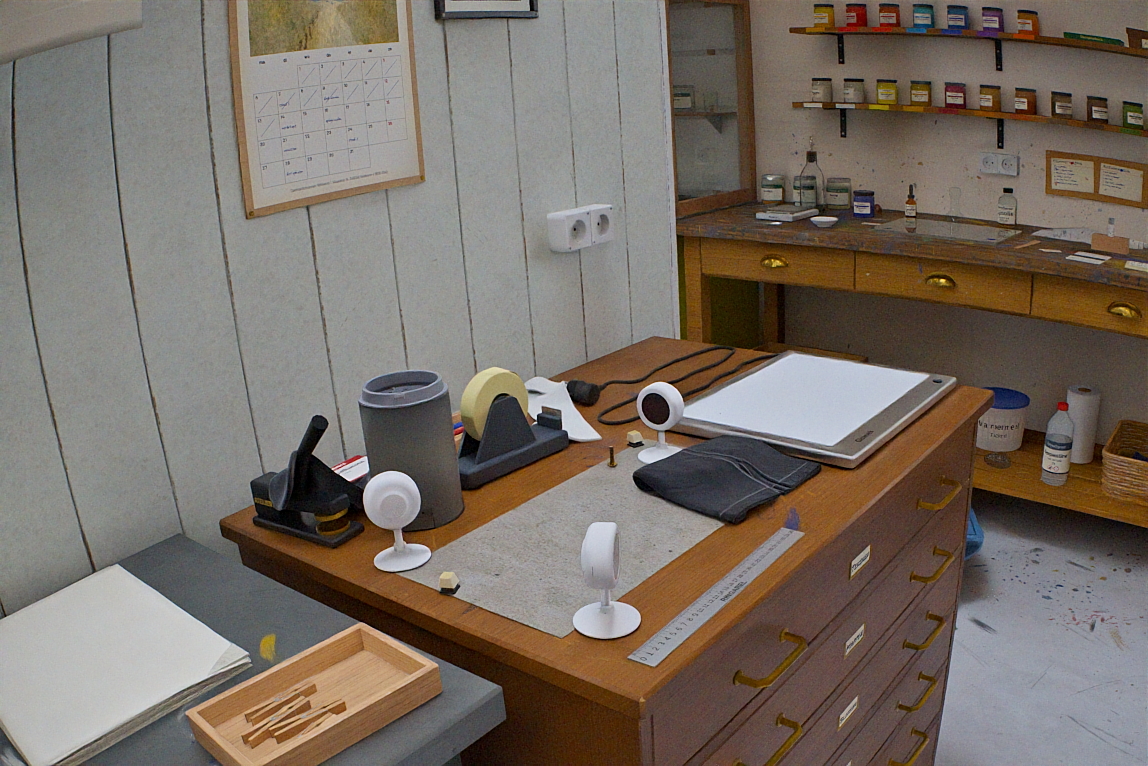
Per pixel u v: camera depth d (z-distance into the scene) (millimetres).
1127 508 2543
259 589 1049
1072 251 2471
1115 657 2230
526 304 1650
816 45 3108
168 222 1088
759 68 3280
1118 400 2942
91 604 998
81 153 960
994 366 3190
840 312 3487
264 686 839
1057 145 2738
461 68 1398
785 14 3124
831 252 2772
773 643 1074
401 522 1063
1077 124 2527
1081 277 2289
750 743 1090
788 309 3619
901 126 3051
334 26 1190
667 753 936
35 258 952
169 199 1080
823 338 3574
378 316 1401
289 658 862
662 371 1700
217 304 1179
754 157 3429
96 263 1022
